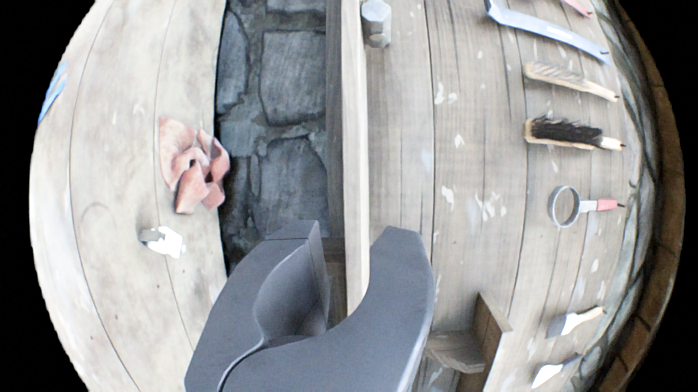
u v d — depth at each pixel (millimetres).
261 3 503
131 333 258
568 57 416
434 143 481
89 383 84
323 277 166
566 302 505
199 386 64
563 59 420
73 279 160
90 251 208
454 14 433
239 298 96
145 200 332
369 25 341
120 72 237
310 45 493
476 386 429
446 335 517
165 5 280
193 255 455
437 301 526
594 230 472
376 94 473
